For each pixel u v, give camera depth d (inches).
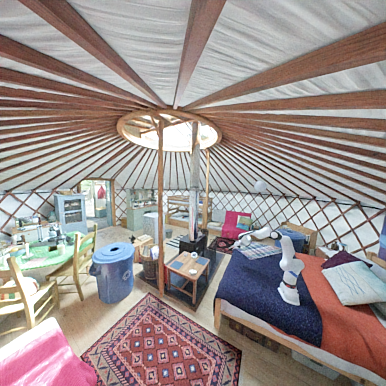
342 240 87.35
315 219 109.87
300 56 11.47
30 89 24.75
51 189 122.01
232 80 19.88
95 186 231.97
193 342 50.65
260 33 9.42
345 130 27.25
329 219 98.07
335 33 8.27
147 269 84.02
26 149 60.37
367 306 43.08
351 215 82.50
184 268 74.87
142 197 190.22
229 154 113.80
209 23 7.35
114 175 172.47
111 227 184.77
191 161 91.05
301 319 39.89
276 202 150.55
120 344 48.81
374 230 67.85
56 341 38.03
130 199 175.33
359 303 41.68
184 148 130.32
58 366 32.66
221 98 25.38
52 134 55.10
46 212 118.42
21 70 18.06
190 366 43.25
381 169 36.66
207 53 13.39
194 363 44.09
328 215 98.83
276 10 7.39
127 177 171.97
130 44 12.10
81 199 127.83
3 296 45.67
